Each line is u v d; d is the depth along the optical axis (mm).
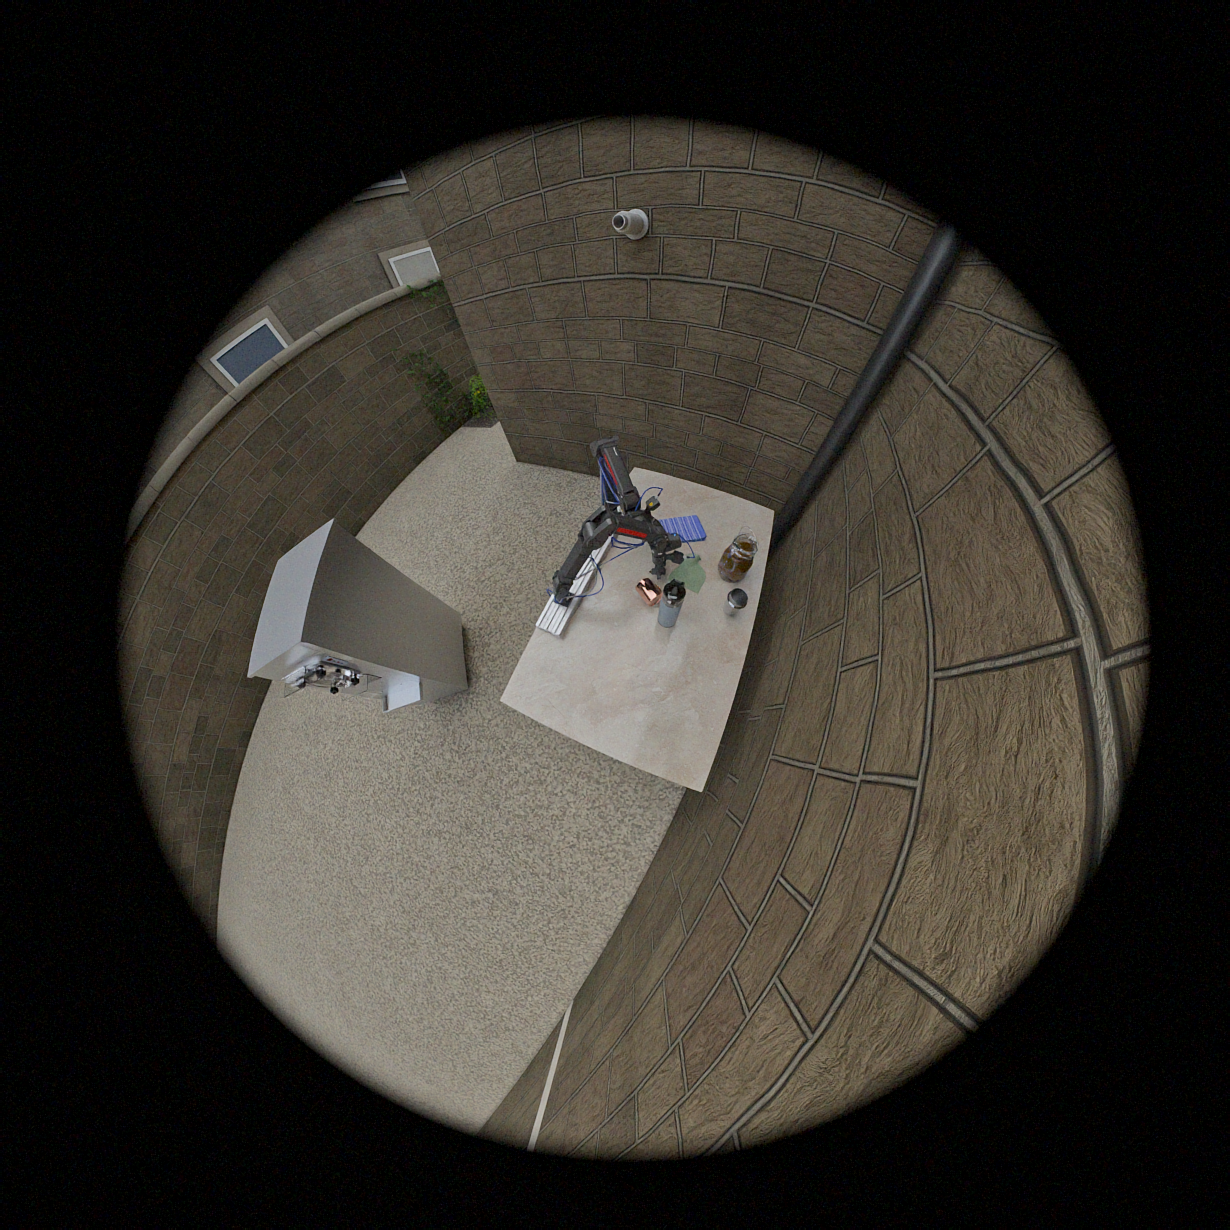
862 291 483
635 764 881
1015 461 173
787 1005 206
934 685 306
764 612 1552
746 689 1336
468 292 953
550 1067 532
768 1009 224
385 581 1104
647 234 580
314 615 650
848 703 529
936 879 164
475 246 656
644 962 692
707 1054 217
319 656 693
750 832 666
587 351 1307
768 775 745
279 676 648
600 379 1493
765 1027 198
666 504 1271
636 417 1712
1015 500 183
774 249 493
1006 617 197
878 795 332
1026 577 169
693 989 402
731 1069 162
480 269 803
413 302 1440
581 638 1040
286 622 599
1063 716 97
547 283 896
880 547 571
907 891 190
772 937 346
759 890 477
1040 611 146
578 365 1425
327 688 910
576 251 704
